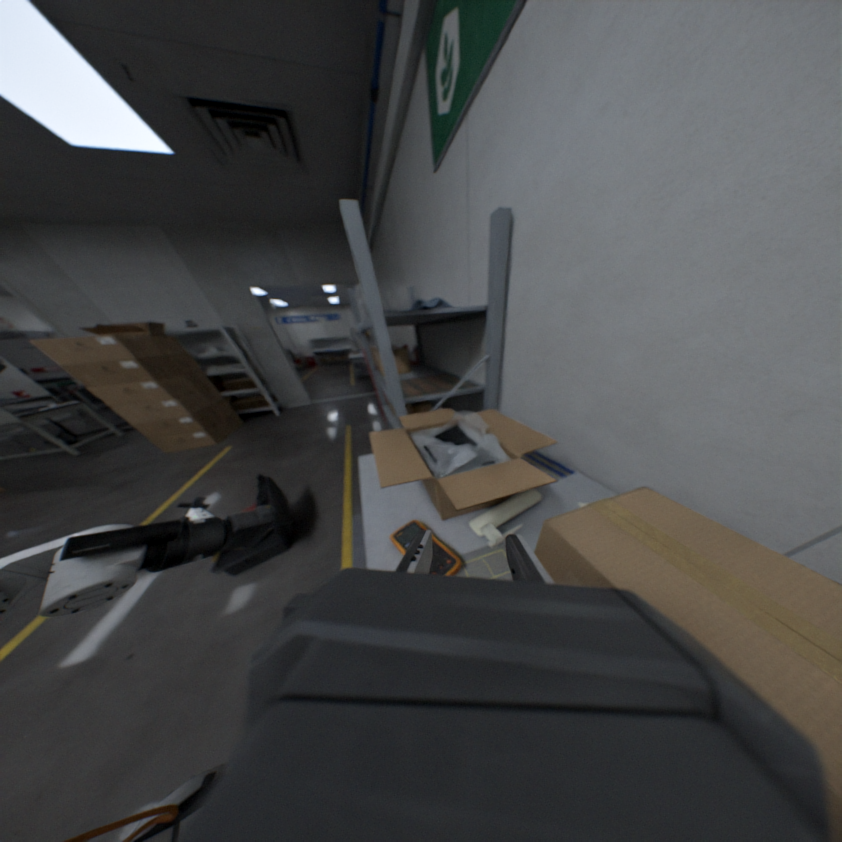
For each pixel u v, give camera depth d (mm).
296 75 1233
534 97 526
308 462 2114
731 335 367
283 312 9115
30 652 892
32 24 957
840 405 300
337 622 54
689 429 454
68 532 1506
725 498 437
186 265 2726
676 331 426
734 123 306
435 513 619
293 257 2967
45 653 885
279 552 1203
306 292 6671
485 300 943
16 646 915
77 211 2187
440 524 582
